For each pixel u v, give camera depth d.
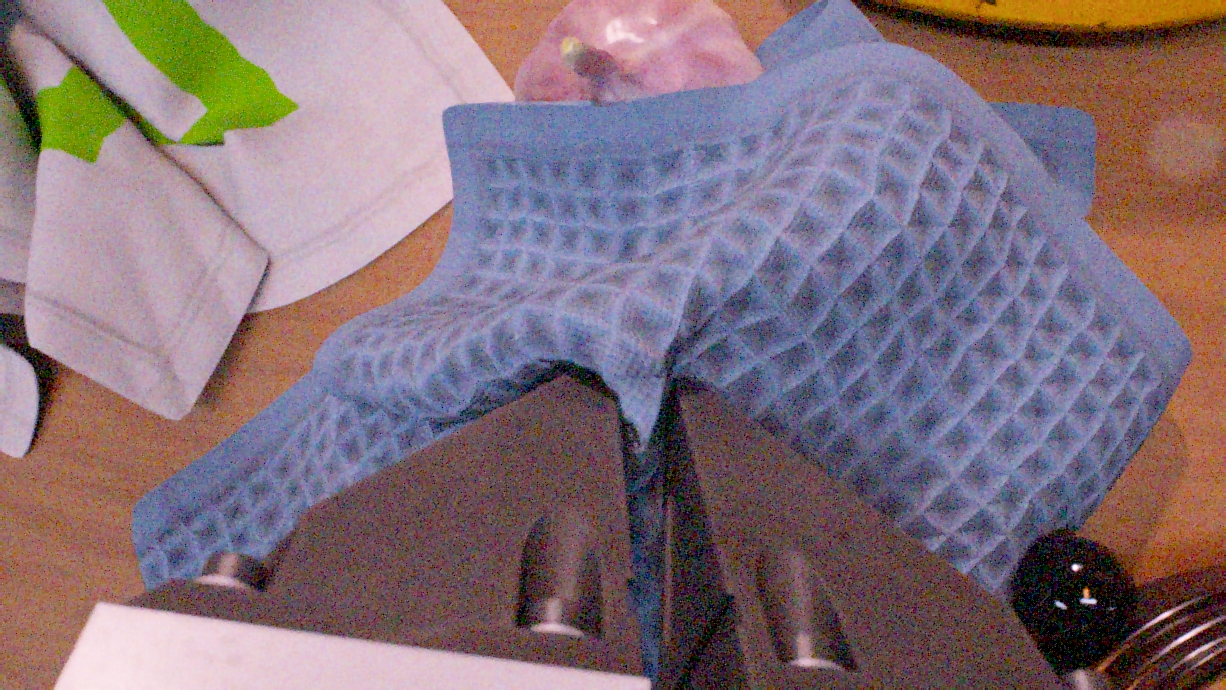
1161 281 0.206
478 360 0.141
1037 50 0.219
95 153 0.221
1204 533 0.196
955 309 0.161
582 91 0.189
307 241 0.231
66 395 0.236
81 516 0.230
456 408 0.155
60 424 0.235
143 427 0.232
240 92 0.241
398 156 0.233
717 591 0.091
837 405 0.155
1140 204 0.209
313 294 0.232
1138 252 0.208
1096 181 0.212
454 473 0.097
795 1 0.229
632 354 0.121
